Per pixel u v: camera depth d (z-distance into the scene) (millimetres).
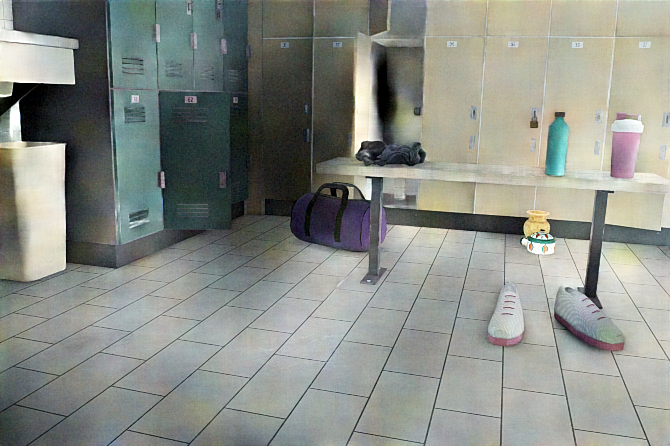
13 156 2006
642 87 2708
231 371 1470
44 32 2207
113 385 1380
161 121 2484
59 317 1797
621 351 1628
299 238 2785
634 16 2702
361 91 2953
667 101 2655
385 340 1683
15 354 1528
